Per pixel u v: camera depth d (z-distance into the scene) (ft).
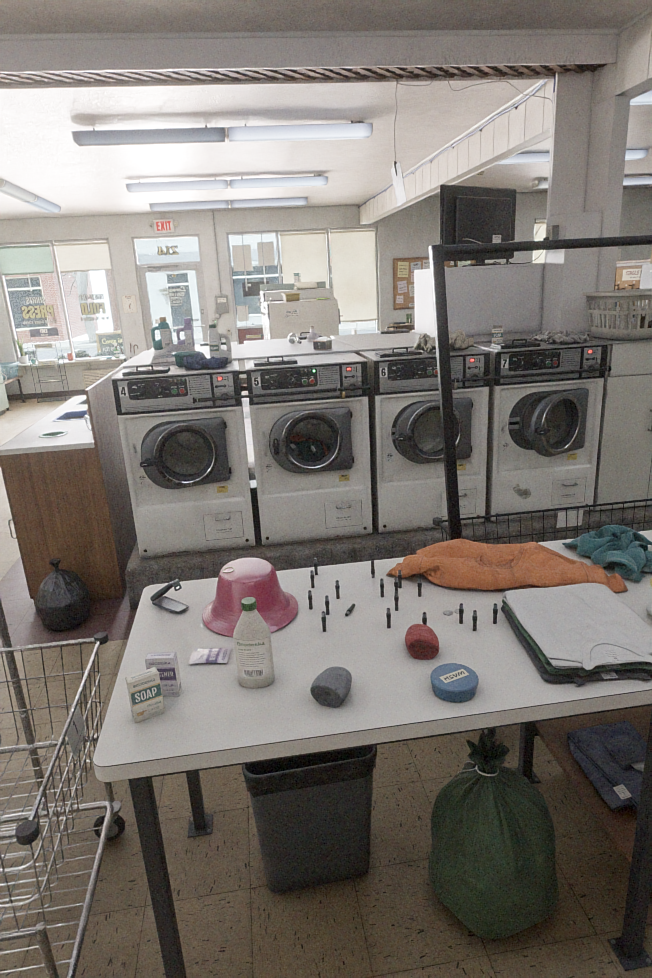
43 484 11.113
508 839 5.069
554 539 12.323
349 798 5.676
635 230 38.683
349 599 5.591
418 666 4.570
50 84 11.600
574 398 11.640
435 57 11.466
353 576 6.024
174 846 6.540
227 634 5.098
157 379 10.753
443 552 6.066
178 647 4.988
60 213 32.787
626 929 5.195
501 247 6.647
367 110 16.315
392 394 11.409
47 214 32.891
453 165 20.811
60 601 10.637
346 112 16.394
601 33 11.699
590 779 6.120
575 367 11.749
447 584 5.641
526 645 4.672
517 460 12.200
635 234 38.759
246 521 11.756
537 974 5.159
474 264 13.714
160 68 10.922
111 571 11.788
